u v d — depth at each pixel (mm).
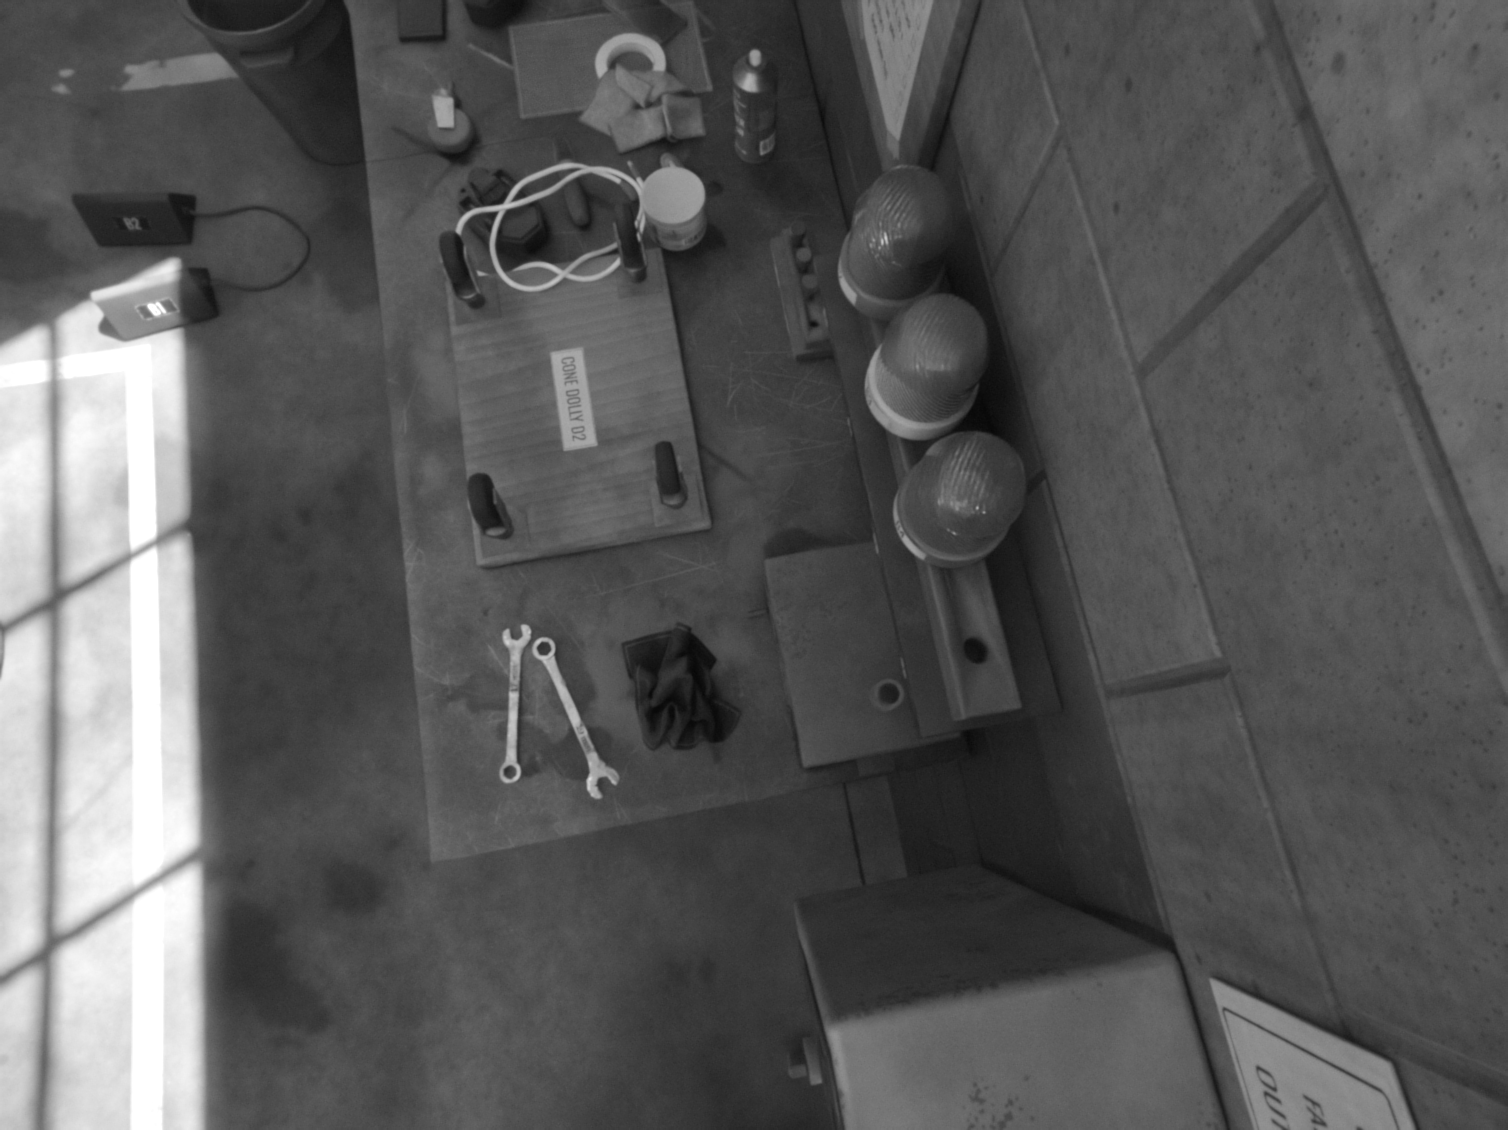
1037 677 843
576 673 1244
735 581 1277
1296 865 515
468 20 1503
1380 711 425
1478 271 336
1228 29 448
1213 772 588
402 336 1365
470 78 1476
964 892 1078
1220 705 565
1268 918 555
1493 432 341
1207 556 548
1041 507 805
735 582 1276
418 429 1329
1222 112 463
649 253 1371
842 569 1179
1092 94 589
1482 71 323
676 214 1334
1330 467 428
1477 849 384
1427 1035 438
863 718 1133
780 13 1511
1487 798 374
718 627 1261
